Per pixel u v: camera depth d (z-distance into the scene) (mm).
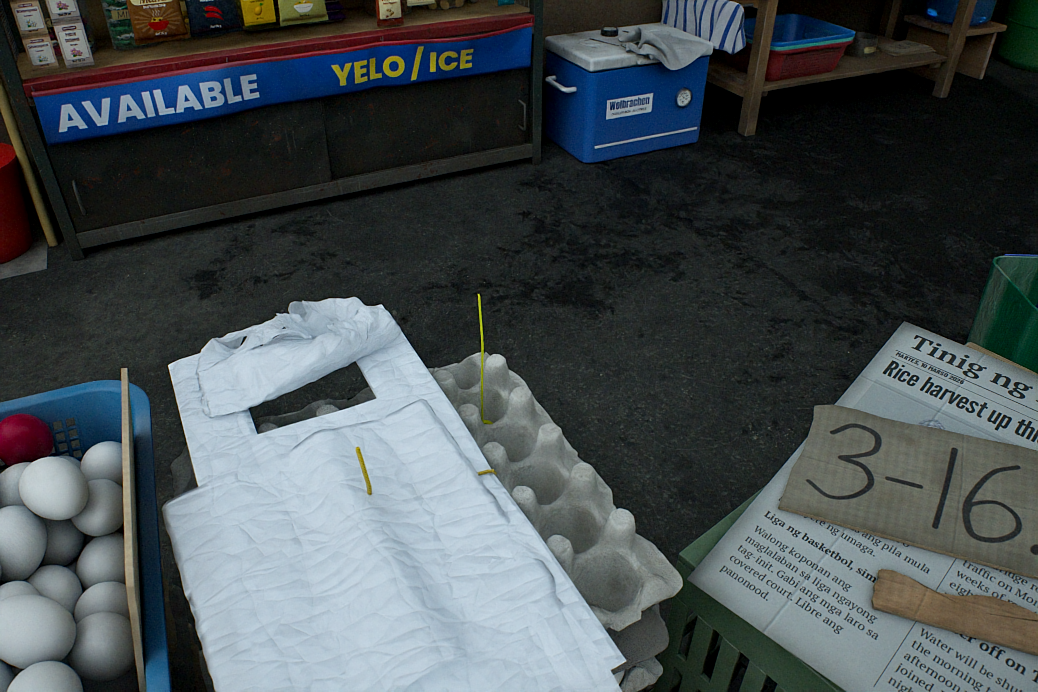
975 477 572
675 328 1709
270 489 499
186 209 2023
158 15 1764
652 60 2304
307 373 580
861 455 603
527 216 2150
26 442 608
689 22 2562
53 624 472
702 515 1271
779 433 1431
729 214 2163
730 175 2381
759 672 558
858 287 1850
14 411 643
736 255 1974
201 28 1827
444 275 1892
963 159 2507
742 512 614
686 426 1448
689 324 1721
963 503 558
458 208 2191
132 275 1897
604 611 475
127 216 1963
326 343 560
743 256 1970
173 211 2010
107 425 677
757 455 1384
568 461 586
